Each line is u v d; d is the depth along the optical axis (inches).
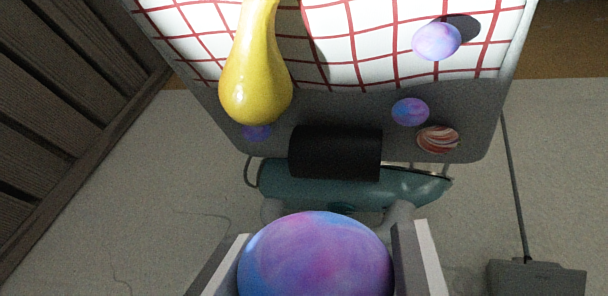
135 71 36.73
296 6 11.09
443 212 22.33
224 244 3.61
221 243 3.64
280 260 2.71
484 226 21.09
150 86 38.77
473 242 20.54
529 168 23.27
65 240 27.21
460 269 19.60
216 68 14.41
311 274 2.60
